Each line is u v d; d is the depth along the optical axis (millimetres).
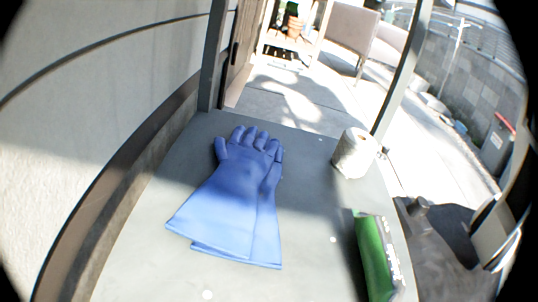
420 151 1187
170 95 440
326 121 1159
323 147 519
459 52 2298
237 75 1407
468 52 2061
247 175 376
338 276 270
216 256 267
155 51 306
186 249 265
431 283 288
